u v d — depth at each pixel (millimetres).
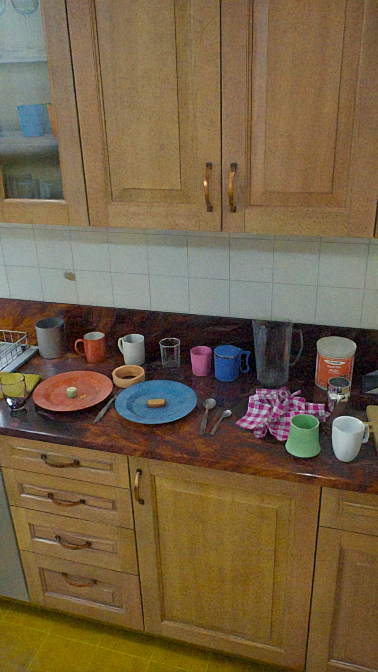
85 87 1444
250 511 1541
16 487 1773
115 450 1562
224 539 1614
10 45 1772
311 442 1447
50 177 1926
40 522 1813
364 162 1331
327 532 1494
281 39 1272
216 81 1348
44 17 1400
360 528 1458
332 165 1355
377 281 1763
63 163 1550
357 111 1293
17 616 2083
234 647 1802
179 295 1983
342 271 1781
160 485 1605
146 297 2024
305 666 1874
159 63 1369
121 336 2112
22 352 2043
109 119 1470
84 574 1862
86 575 1861
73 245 2019
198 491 1569
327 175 1368
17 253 2101
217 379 1877
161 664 1895
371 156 1321
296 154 1368
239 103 1354
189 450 1519
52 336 2018
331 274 1795
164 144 1449
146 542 1710
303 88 1302
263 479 1480
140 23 1342
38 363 2024
